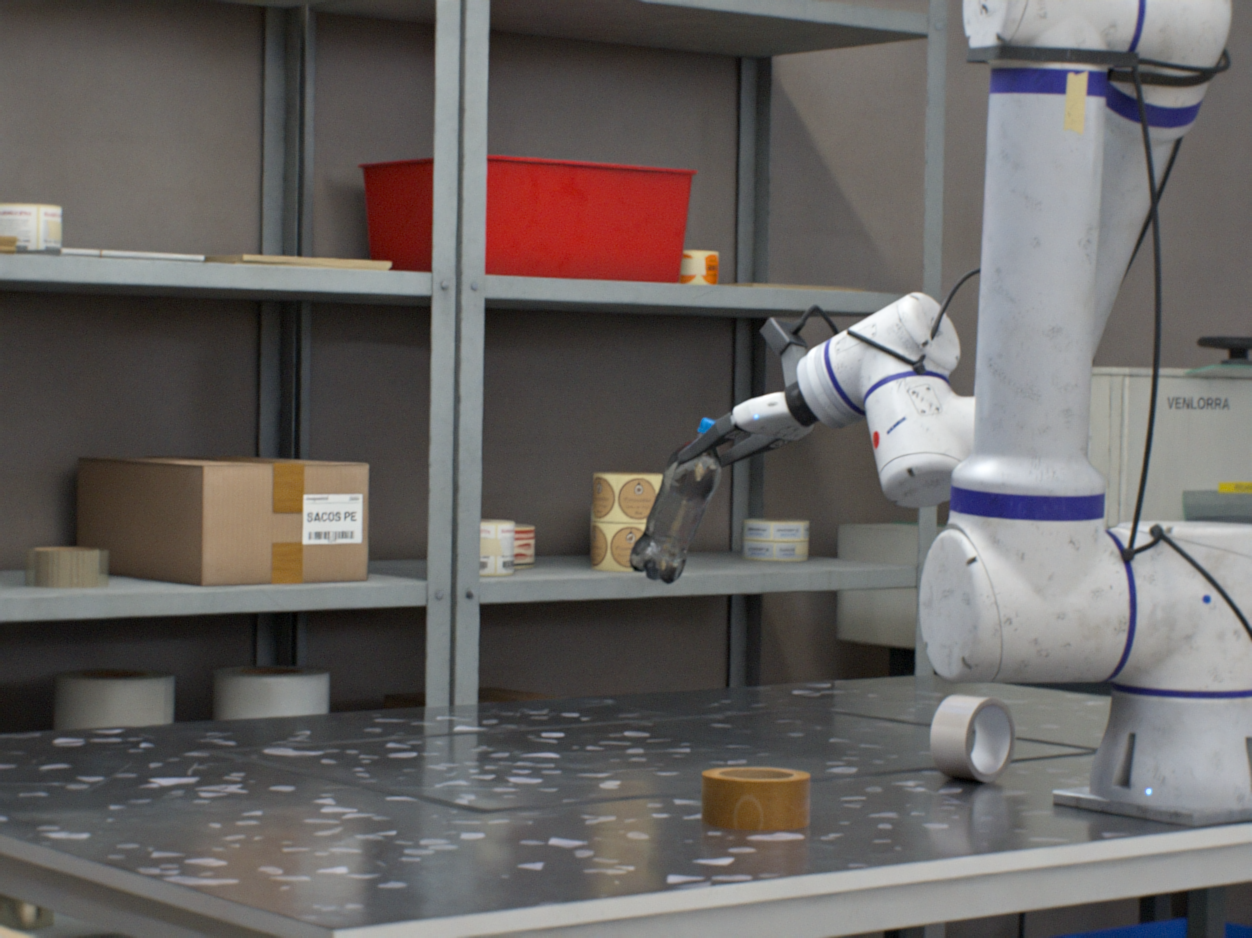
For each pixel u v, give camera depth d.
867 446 5.150
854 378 3.409
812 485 5.076
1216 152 5.675
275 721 3.777
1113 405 4.512
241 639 4.399
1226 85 5.686
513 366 4.685
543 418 4.724
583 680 4.789
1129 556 3.025
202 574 3.896
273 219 4.399
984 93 5.294
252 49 4.378
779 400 3.482
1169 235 5.602
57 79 4.187
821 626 5.099
